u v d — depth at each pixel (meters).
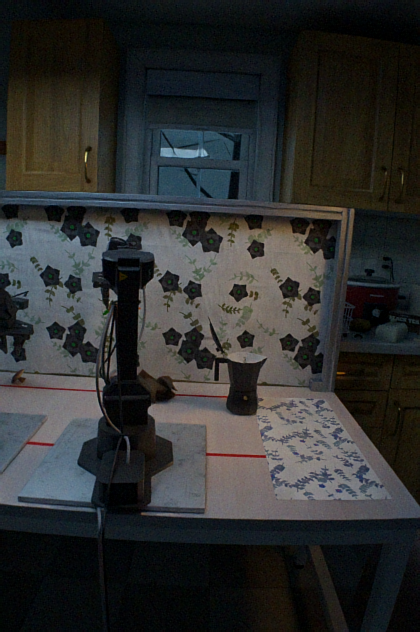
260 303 1.380
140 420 0.887
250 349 1.412
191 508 0.747
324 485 0.855
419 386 1.529
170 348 1.406
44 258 1.331
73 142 1.594
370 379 1.521
